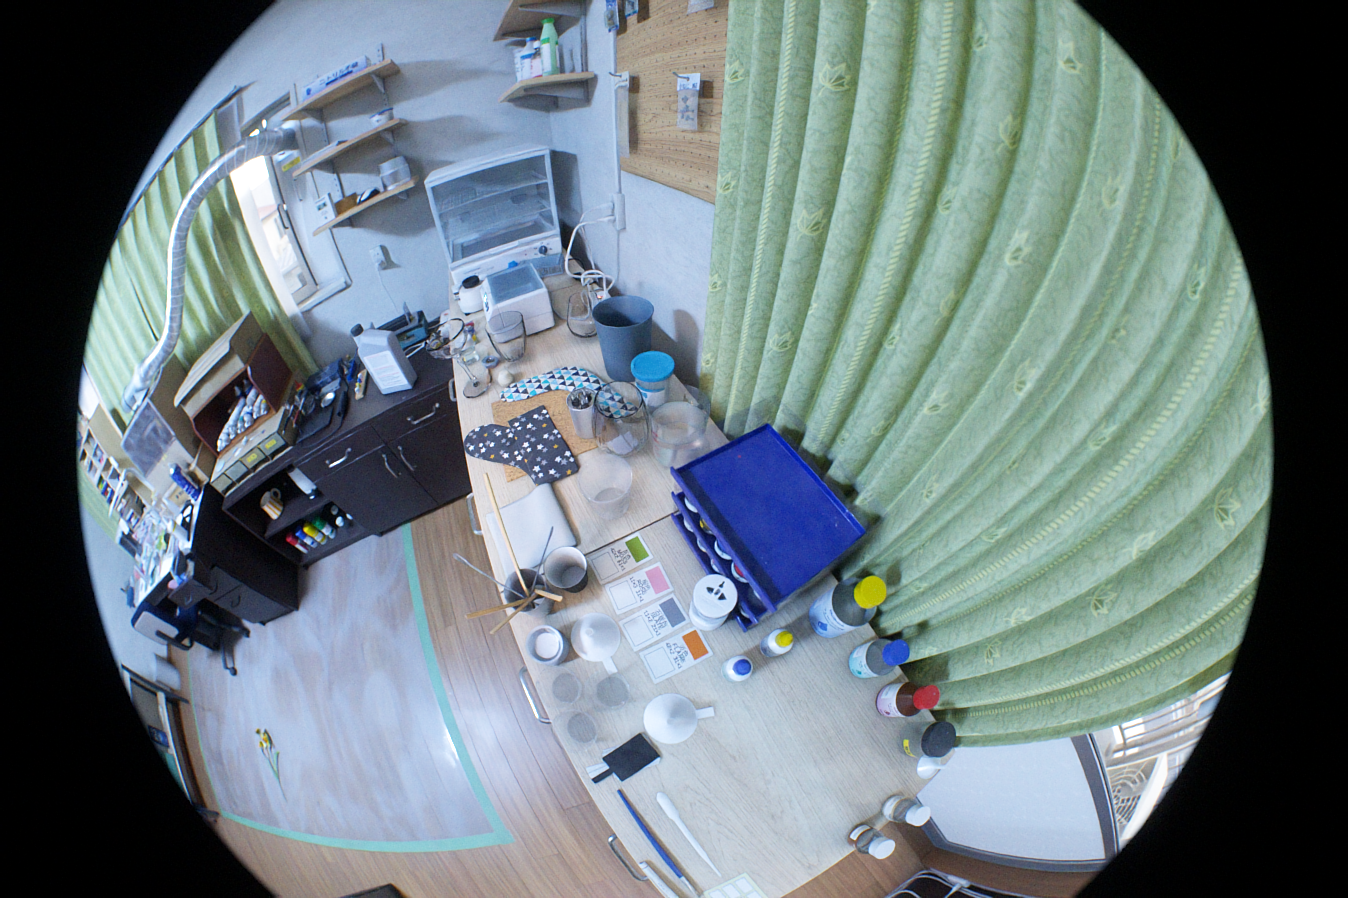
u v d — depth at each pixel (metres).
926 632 0.383
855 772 0.308
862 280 0.325
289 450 0.811
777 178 0.311
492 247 1.043
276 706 0.643
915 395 0.328
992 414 0.225
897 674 0.387
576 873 0.574
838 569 0.529
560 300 0.923
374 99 0.534
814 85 0.199
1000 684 0.253
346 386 0.999
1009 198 0.151
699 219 0.561
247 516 0.776
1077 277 0.117
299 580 1.063
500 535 0.508
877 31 0.118
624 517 0.542
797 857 0.238
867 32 0.124
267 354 0.743
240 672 0.640
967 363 0.228
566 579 0.476
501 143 0.961
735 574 0.409
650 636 0.435
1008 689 0.234
